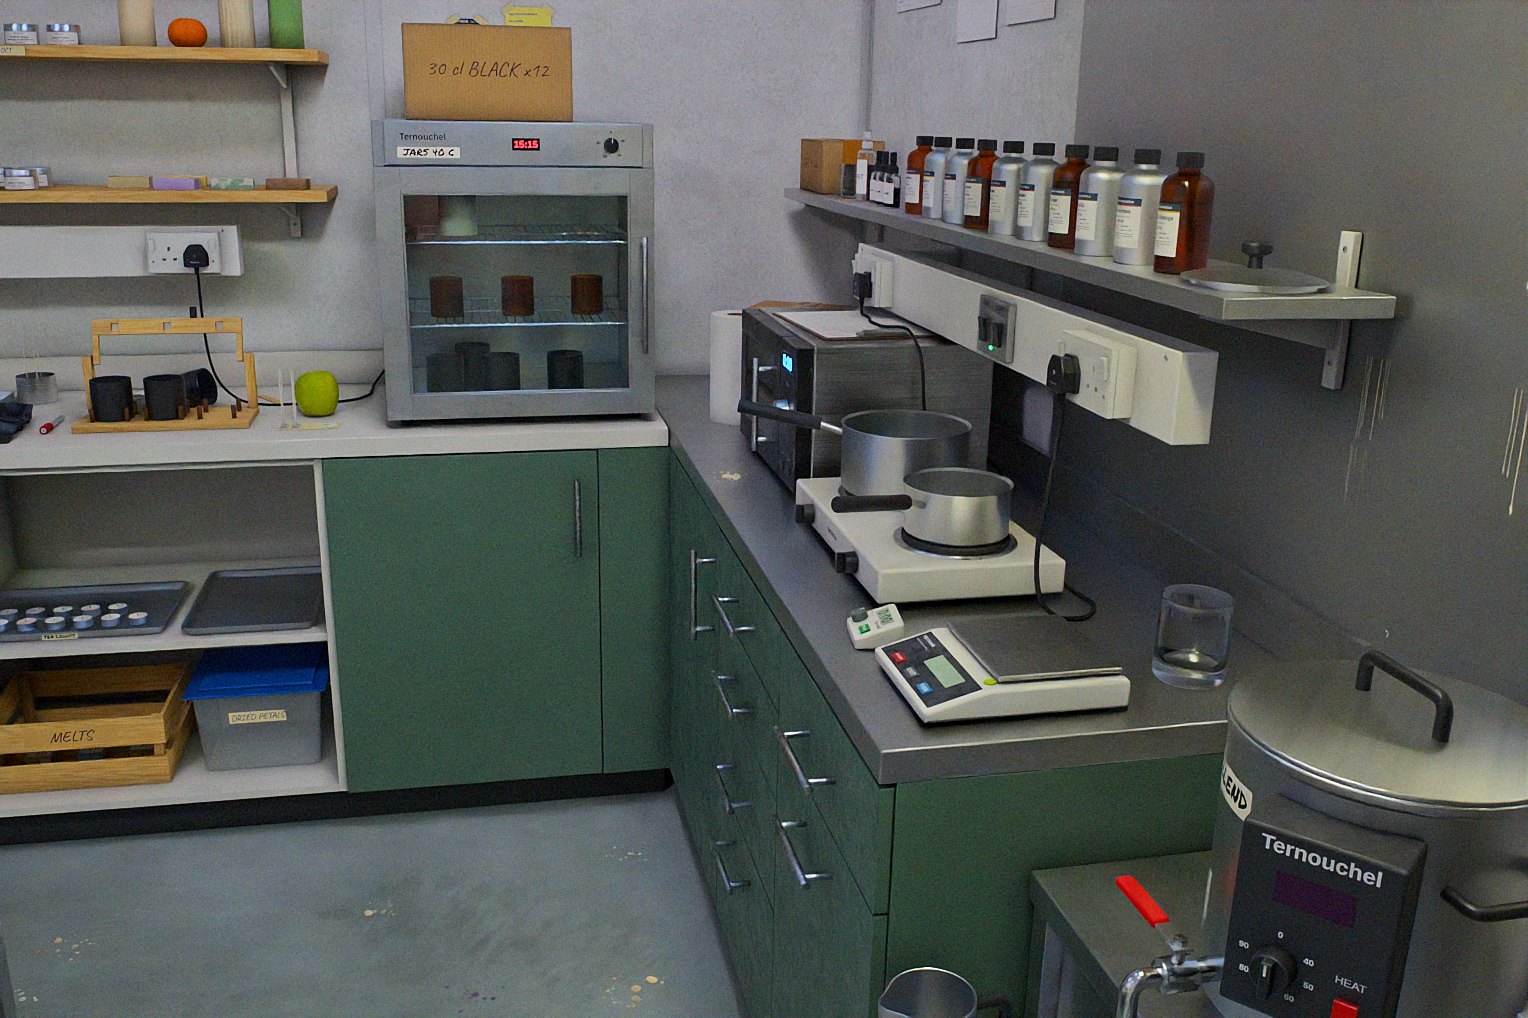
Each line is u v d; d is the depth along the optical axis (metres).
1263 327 1.492
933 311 2.289
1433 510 1.388
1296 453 1.620
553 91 2.731
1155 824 1.497
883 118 3.170
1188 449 1.868
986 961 1.500
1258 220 1.676
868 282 2.513
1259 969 1.022
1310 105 1.561
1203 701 1.528
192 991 2.378
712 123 3.218
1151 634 1.725
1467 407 1.333
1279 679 1.187
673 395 3.126
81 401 2.952
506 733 2.920
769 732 1.946
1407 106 1.398
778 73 3.218
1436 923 1.013
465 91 2.689
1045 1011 1.485
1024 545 1.876
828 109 3.268
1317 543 1.586
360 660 2.803
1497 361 1.290
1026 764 1.437
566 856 2.846
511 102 2.717
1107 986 1.294
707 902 2.690
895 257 2.480
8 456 2.538
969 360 2.289
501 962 2.485
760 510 2.233
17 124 2.896
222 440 2.629
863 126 3.296
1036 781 1.446
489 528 2.783
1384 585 1.469
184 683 3.053
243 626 2.779
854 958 1.534
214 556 3.230
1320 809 1.034
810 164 3.096
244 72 2.966
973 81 2.601
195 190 2.786
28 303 3.002
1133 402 1.607
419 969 2.458
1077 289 2.190
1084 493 2.168
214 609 2.909
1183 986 1.123
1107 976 1.293
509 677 2.885
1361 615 1.511
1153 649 1.676
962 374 2.293
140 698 3.282
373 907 2.647
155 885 2.701
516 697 2.901
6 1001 1.719
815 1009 1.735
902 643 1.605
